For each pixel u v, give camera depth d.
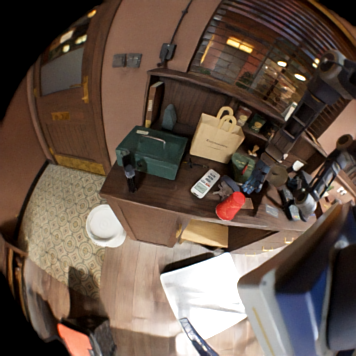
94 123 0.672
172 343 0.634
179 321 0.667
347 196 1.381
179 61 0.444
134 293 0.790
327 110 0.616
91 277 0.688
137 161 0.445
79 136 0.737
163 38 0.313
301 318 0.064
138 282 0.854
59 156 0.841
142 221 0.603
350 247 0.086
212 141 0.579
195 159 0.631
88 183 1.065
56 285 0.435
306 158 0.927
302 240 0.160
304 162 0.903
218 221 0.519
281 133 0.380
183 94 0.600
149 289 0.858
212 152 0.633
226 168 0.677
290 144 0.383
